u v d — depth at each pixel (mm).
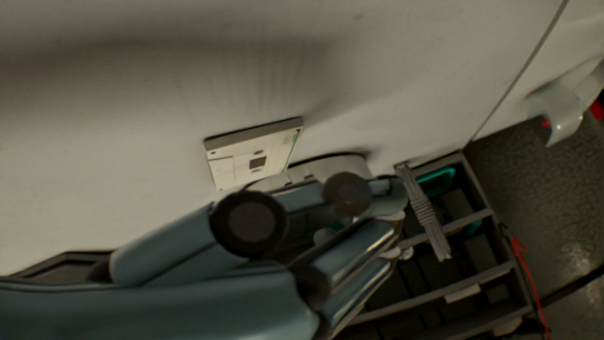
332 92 200
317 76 175
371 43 157
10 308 55
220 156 216
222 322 77
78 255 375
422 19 145
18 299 59
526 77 282
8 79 85
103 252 440
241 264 93
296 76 169
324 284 96
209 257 86
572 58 260
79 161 168
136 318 69
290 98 191
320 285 94
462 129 420
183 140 196
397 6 130
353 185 116
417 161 544
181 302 76
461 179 646
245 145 214
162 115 160
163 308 73
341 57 163
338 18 129
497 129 510
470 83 256
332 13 125
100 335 63
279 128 215
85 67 103
